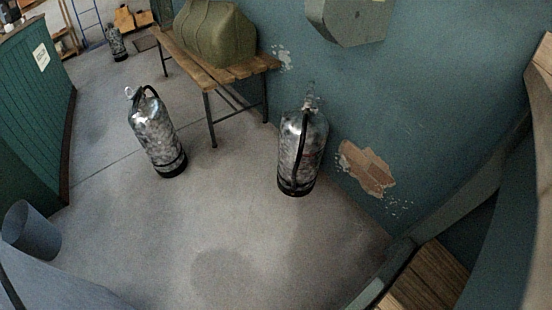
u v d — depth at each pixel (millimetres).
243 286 736
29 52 762
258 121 1336
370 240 865
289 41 849
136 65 1915
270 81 1118
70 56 2468
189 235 857
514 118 314
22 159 574
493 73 321
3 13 519
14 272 197
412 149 618
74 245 739
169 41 1148
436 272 542
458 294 480
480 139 413
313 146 738
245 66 936
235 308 678
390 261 600
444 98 460
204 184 1029
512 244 135
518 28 224
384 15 449
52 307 220
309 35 745
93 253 737
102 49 2422
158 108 790
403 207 746
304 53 817
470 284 160
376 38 494
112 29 1738
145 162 1099
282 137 771
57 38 2183
